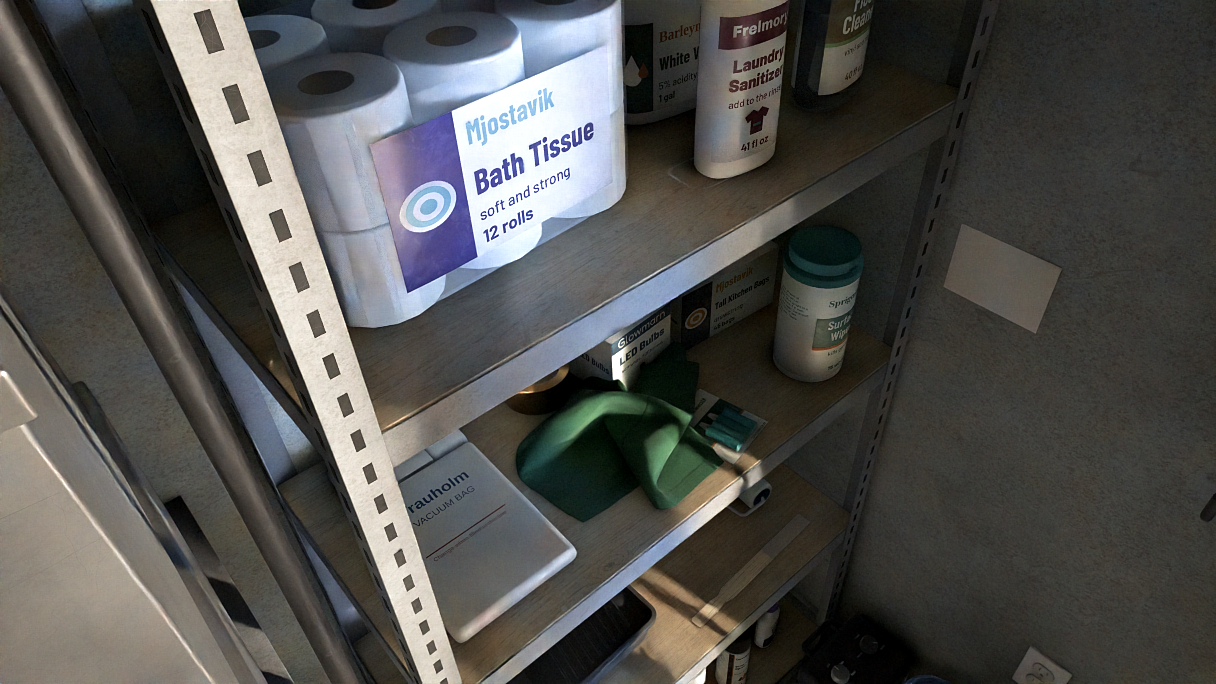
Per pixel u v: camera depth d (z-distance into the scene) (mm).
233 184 463
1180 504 1101
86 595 371
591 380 1242
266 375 700
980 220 1128
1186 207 928
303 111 600
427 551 1029
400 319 725
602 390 1230
